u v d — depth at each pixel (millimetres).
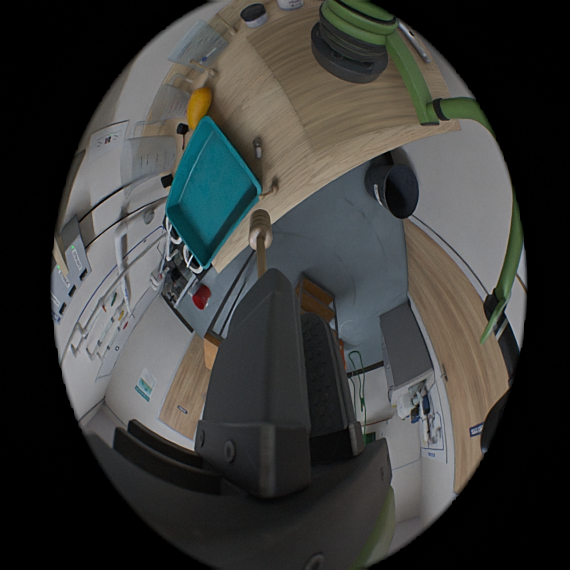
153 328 1903
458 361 363
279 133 247
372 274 1362
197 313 2369
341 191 1025
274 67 140
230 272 1679
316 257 1391
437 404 573
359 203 1040
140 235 551
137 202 359
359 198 1018
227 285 1806
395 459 910
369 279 1400
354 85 139
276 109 213
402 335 1251
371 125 185
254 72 152
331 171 277
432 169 337
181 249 469
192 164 283
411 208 609
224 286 1827
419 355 965
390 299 1476
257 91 186
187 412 1904
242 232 398
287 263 1484
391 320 1470
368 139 213
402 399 1034
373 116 171
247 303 56
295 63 130
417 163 441
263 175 307
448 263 456
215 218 380
